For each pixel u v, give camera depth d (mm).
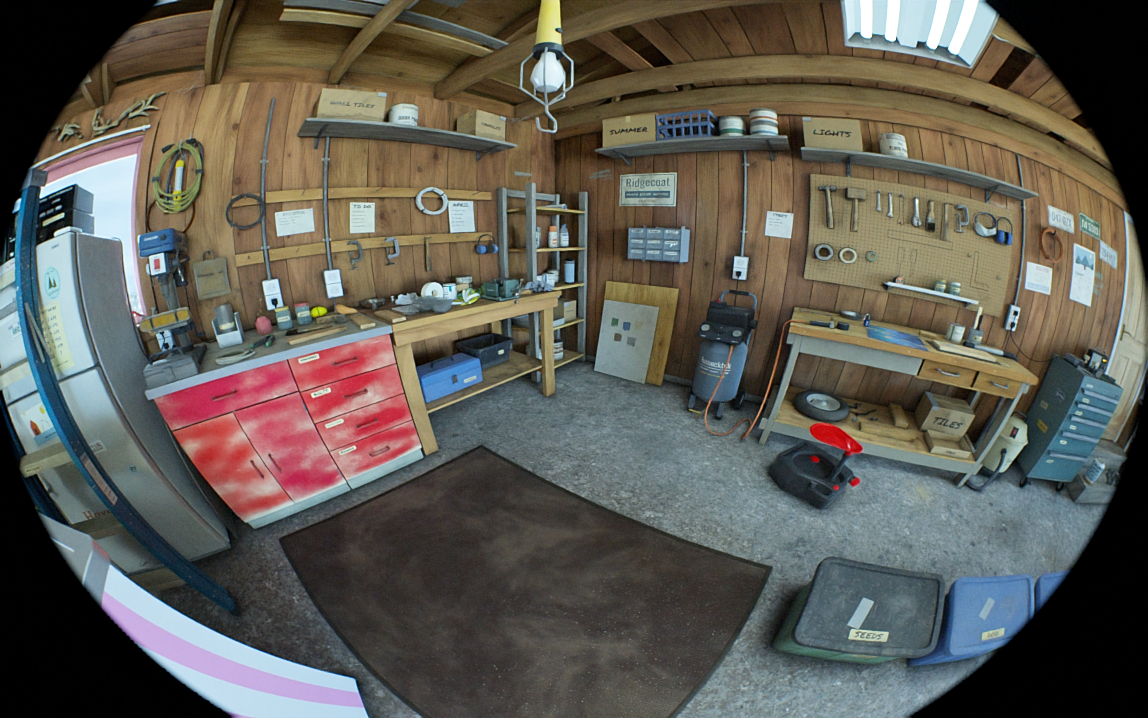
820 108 1274
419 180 1783
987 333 1026
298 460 1045
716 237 2070
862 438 1319
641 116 1793
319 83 1057
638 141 1881
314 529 974
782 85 1350
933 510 830
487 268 2419
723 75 1255
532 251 2243
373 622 595
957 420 1063
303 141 1143
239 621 330
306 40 724
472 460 1638
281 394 978
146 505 375
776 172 1661
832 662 310
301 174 1221
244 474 836
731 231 1992
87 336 274
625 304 2635
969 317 1109
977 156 716
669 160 2058
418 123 1610
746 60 1128
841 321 1519
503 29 1188
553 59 390
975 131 625
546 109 441
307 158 1207
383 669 397
